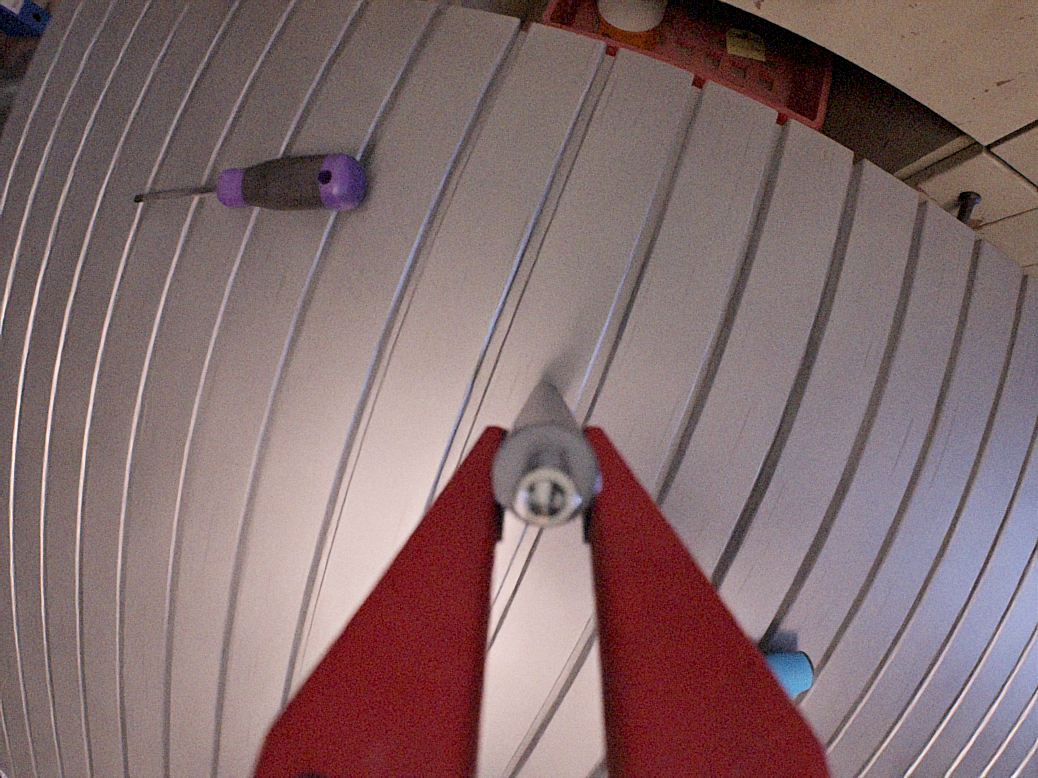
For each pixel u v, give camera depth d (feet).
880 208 0.721
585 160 0.763
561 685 0.871
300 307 0.823
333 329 0.816
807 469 0.768
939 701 0.769
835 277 0.749
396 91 0.799
